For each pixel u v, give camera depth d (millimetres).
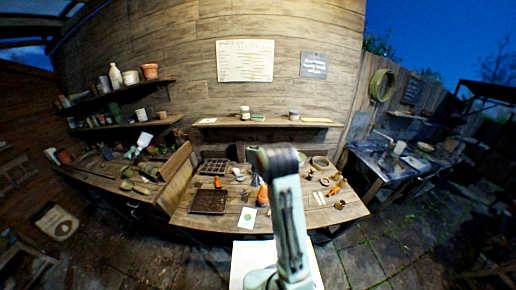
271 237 835
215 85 794
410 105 897
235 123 763
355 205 583
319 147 1079
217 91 817
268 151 166
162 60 668
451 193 836
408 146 1062
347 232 976
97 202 922
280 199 151
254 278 214
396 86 807
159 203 563
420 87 752
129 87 572
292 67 735
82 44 438
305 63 711
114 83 592
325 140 1039
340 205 560
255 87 809
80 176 526
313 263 332
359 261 683
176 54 660
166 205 621
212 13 541
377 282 471
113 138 960
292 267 122
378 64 730
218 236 829
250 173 903
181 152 857
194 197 637
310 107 882
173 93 802
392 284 402
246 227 529
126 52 586
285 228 140
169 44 617
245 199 689
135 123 744
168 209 633
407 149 996
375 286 448
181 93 807
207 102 856
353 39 596
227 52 677
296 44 655
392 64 706
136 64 651
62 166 554
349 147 1095
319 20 558
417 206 951
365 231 929
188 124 942
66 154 587
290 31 612
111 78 567
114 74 562
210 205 601
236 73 751
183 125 946
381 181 664
